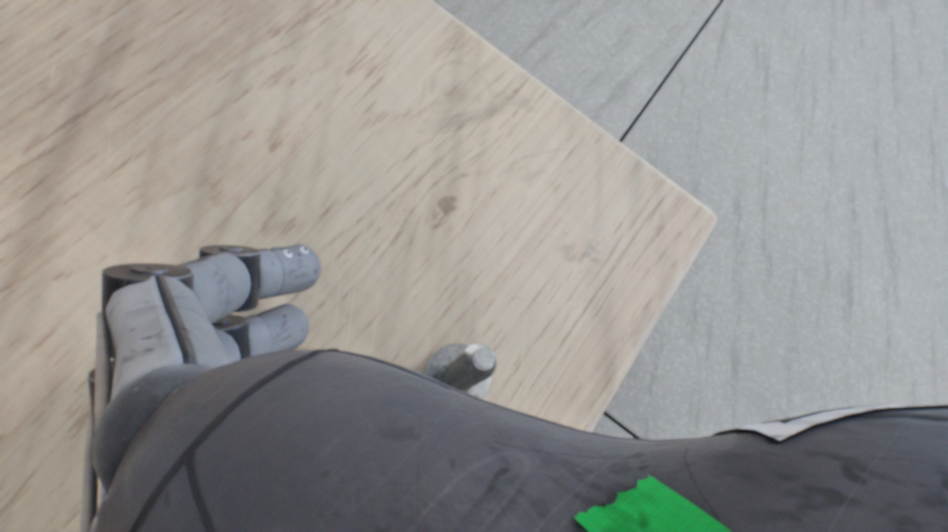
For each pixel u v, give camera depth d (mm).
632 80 1038
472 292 211
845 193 1063
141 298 98
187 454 51
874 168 1094
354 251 206
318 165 212
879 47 1188
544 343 211
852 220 1049
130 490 53
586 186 233
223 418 52
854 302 1000
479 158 226
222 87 213
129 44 211
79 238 189
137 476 53
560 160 234
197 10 220
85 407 176
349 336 197
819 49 1152
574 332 214
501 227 220
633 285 224
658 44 1073
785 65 1122
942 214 1096
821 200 1047
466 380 165
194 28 218
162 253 193
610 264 225
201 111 209
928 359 997
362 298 202
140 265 113
